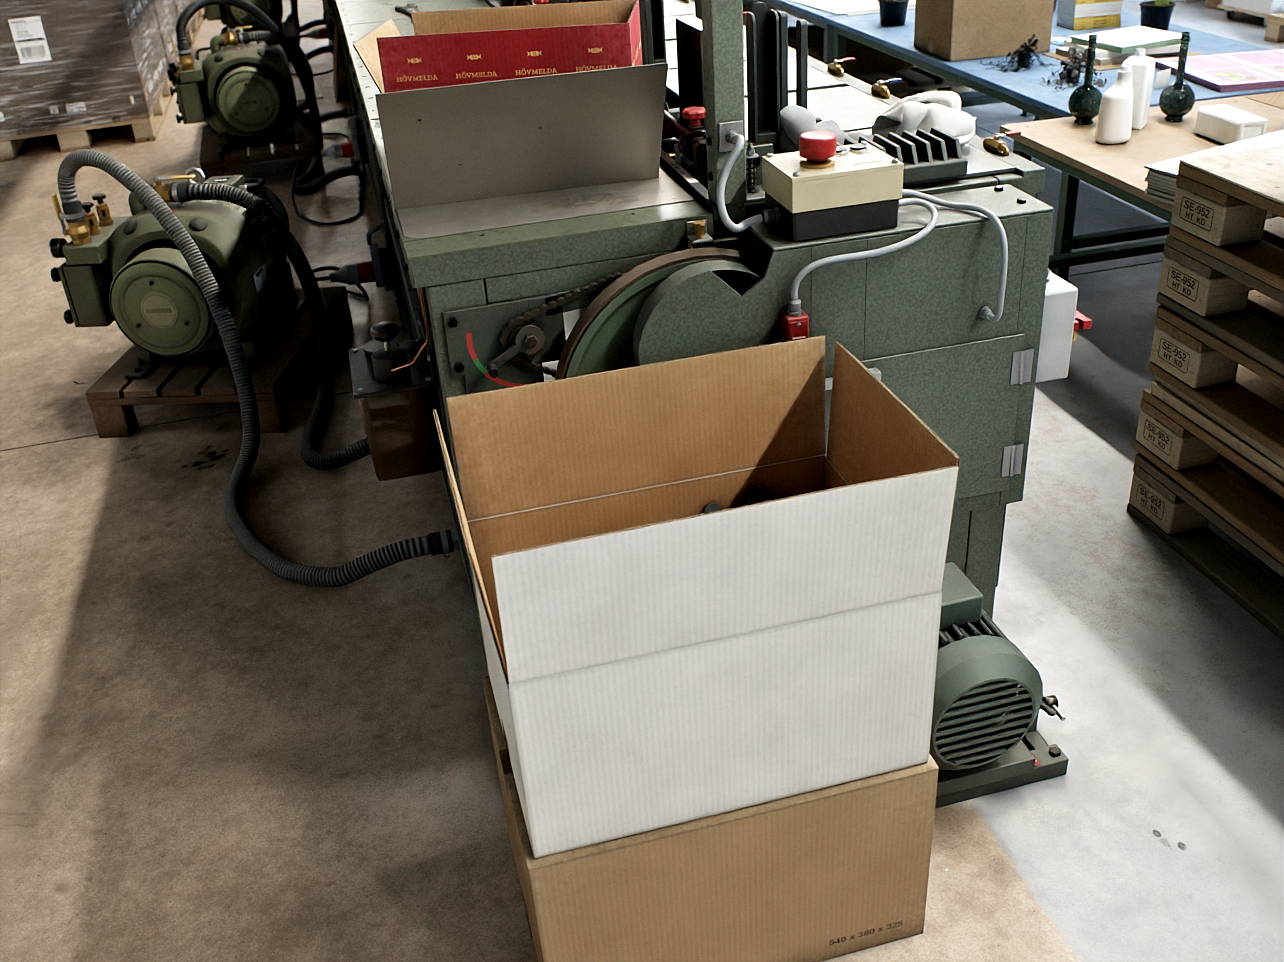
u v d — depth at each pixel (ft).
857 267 5.471
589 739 4.546
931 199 5.648
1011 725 5.941
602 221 5.655
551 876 4.795
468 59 6.215
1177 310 7.708
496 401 5.102
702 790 4.832
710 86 5.385
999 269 5.672
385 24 6.769
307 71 18.022
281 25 26.370
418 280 5.441
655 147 6.012
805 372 5.423
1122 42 13.126
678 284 5.285
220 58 16.987
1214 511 7.718
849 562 4.439
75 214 10.013
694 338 5.428
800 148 5.315
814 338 5.361
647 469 5.430
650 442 5.375
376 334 6.559
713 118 5.429
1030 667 5.875
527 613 4.161
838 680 4.738
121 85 19.828
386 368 6.634
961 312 5.731
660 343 5.395
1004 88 12.494
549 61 6.201
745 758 4.810
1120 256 11.951
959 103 6.442
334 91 22.620
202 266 9.740
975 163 6.134
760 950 5.362
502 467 5.240
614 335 5.570
